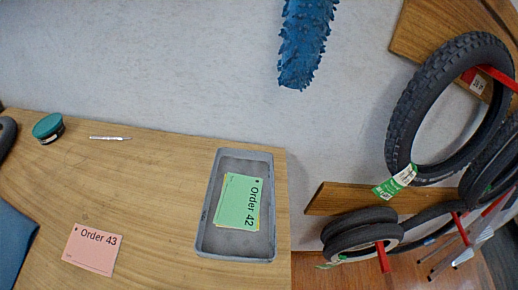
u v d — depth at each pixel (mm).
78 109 389
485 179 301
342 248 487
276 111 367
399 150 300
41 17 211
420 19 201
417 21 204
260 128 397
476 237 536
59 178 246
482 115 302
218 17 259
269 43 283
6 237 114
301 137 405
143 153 340
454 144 380
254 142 423
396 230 441
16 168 218
